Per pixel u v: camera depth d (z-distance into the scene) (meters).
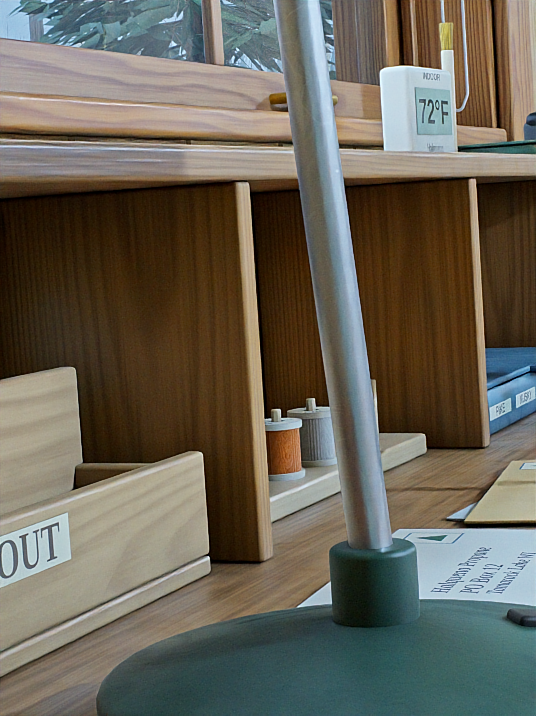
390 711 0.395
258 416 0.670
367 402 0.440
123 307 0.686
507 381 1.100
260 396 0.673
